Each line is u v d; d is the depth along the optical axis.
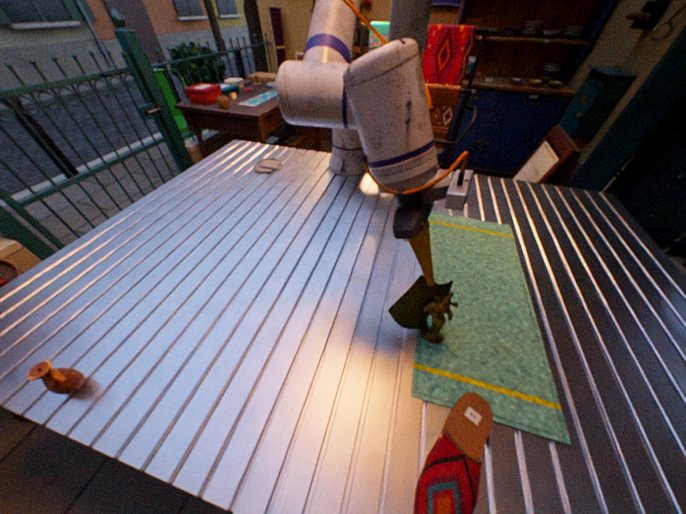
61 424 0.464
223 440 0.451
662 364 0.563
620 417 0.486
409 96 0.296
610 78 1.490
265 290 0.686
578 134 1.715
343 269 0.745
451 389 0.513
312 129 2.957
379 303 0.662
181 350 0.565
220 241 0.830
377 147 0.331
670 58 1.284
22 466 0.998
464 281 0.714
